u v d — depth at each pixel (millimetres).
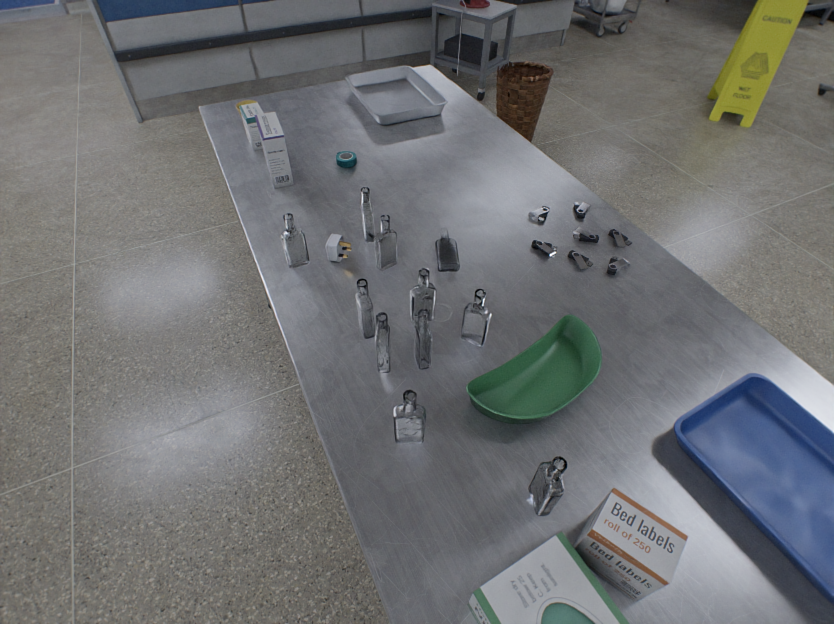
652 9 5114
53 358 1844
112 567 1347
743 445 688
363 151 1244
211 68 3134
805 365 792
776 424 712
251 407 1712
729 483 617
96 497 1482
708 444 689
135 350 1877
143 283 2133
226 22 2992
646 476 658
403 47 3617
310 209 1068
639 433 703
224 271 2194
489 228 1030
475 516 619
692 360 796
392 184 1141
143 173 2748
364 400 735
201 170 2775
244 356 1866
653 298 894
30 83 3602
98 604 1283
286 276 920
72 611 1271
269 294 886
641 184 2741
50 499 1474
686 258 2303
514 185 1146
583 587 502
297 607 1291
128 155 2883
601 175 2799
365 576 1346
